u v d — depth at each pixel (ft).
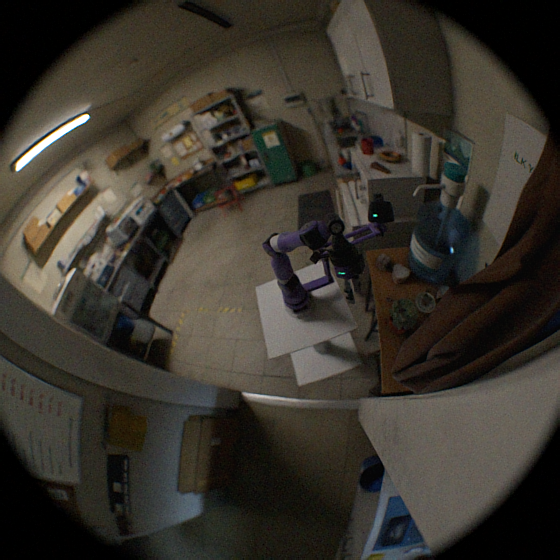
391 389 2.027
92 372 1.544
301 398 4.436
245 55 4.880
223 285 7.661
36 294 3.558
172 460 2.312
